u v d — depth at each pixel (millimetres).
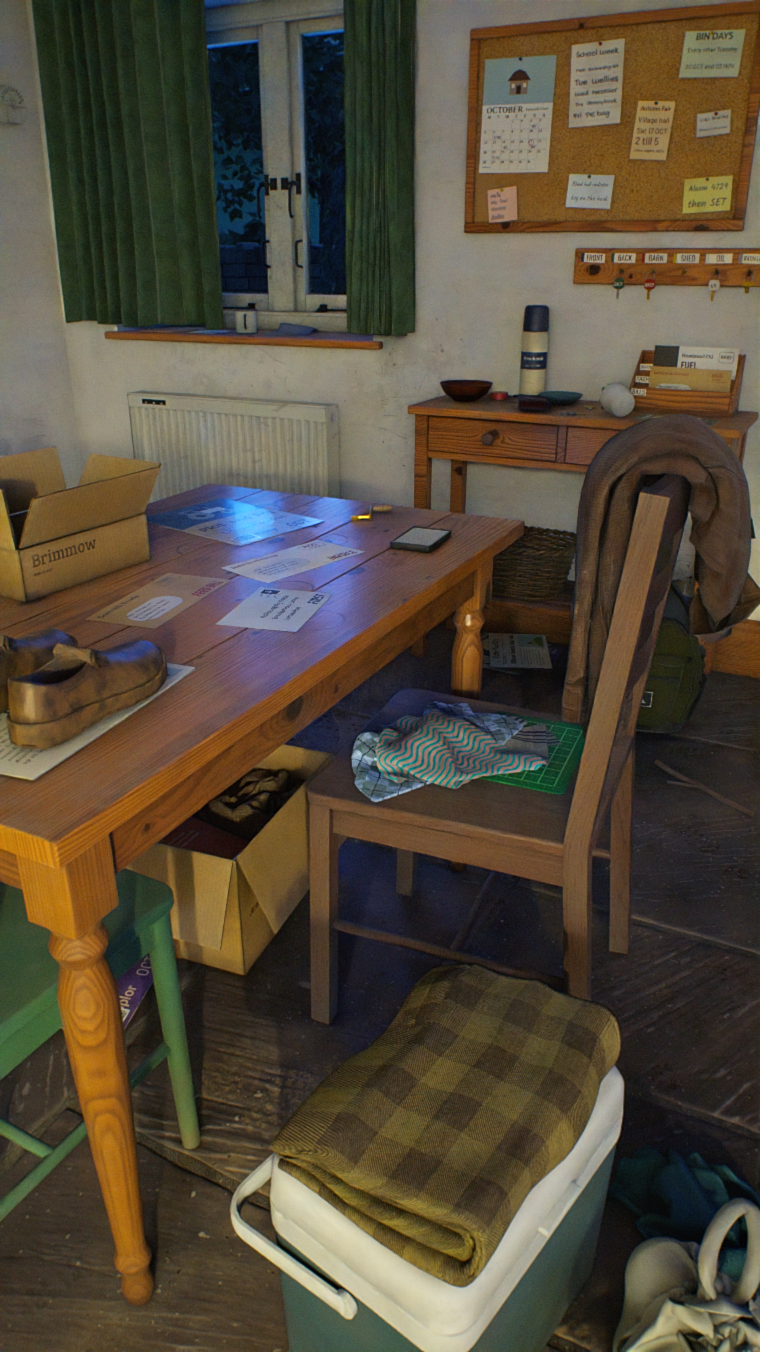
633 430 1260
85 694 960
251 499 1926
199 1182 1346
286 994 1692
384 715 1688
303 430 3266
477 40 2653
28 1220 1289
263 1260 1240
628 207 2643
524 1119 958
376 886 1985
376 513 1819
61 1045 1582
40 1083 1508
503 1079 1003
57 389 3751
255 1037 1599
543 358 2848
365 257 2961
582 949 1367
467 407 2756
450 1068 1018
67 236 3483
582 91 2586
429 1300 863
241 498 1939
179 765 936
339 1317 984
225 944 1720
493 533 1686
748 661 2951
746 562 1266
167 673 1079
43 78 3258
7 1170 1364
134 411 3569
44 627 1263
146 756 936
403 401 3183
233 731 1012
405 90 2763
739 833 2166
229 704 1044
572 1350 1136
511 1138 938
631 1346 940
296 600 1354
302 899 1944
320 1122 970
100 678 978
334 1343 1013
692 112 2488
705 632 1374
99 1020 975
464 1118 958
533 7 2576
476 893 1964
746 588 1284
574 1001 1107
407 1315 890
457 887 1983
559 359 2897
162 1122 1442
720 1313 920
